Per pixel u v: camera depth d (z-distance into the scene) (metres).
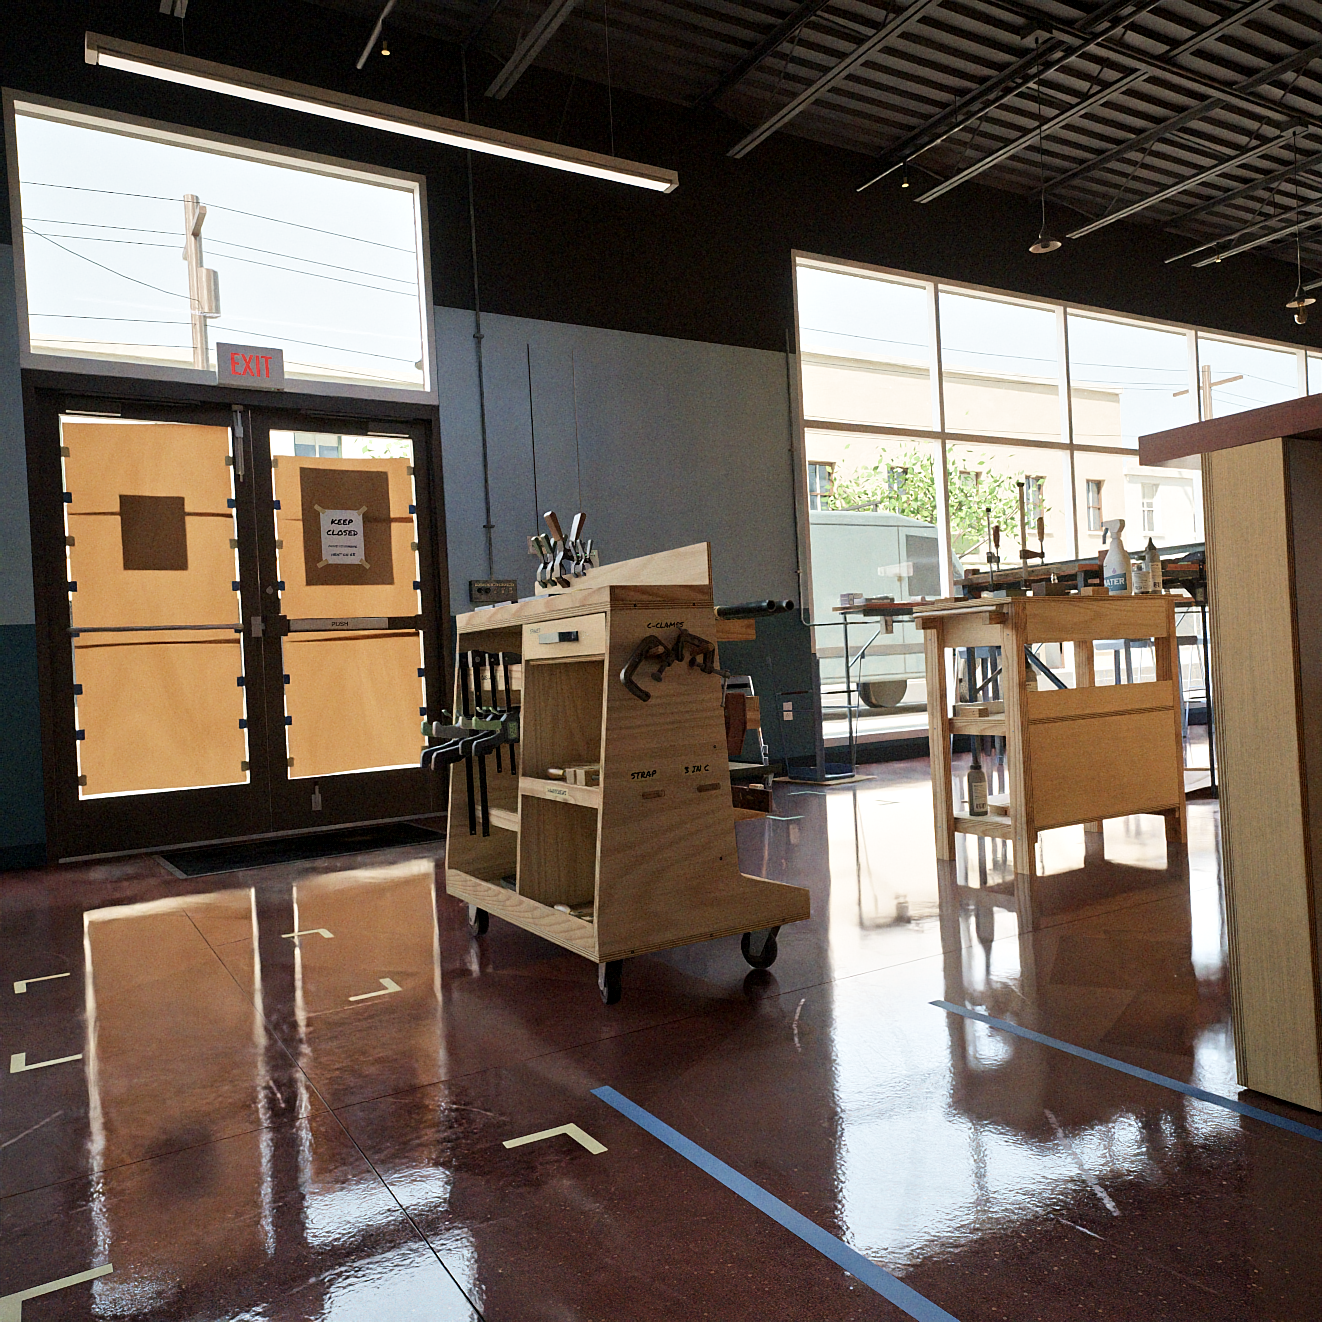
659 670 2.244
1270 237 8.161
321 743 5.449
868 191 7.356
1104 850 3.769
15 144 4.779
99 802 4.919
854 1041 2.026
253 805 5.256
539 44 5.121
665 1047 2.045
